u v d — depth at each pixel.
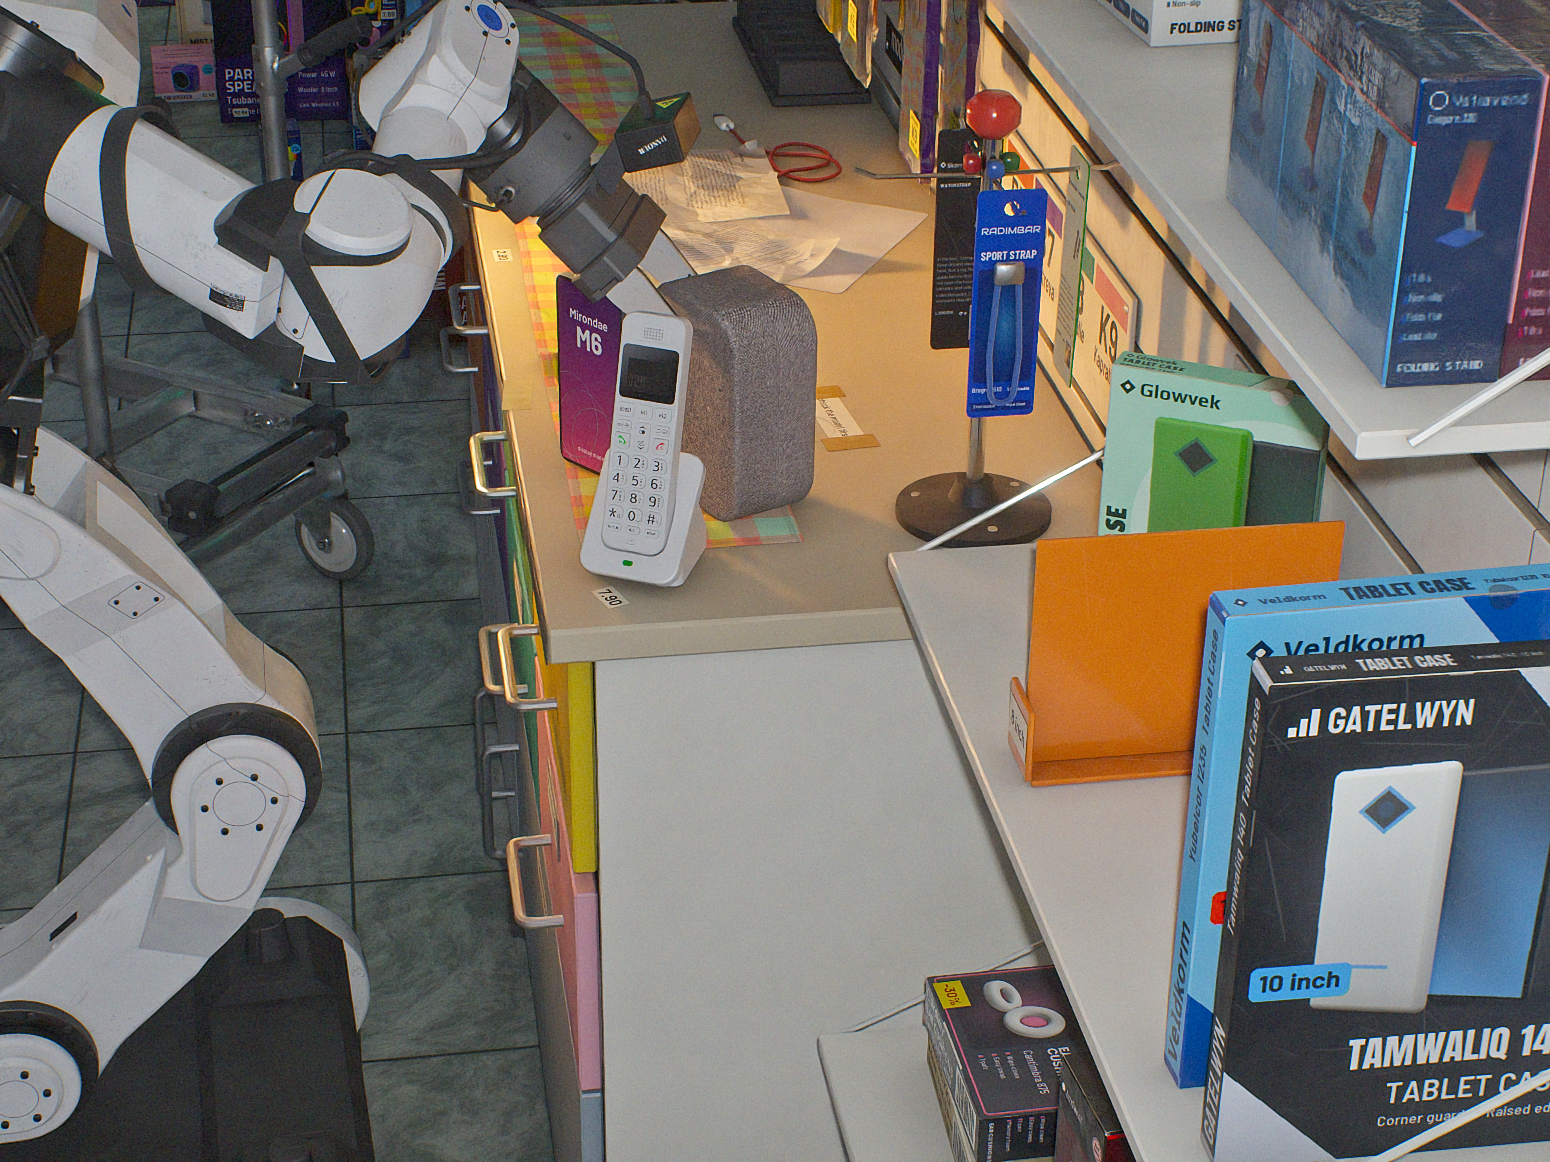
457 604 3.745
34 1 1.931
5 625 3.677
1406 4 1.122
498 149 1.972
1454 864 1.213
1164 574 1.542
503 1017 2.930
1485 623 1.235
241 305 1.766
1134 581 1.541
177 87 5.624
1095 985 1.406
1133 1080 1.338
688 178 2.719
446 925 3.078
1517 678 1.170
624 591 1.976
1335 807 1.189
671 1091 2.145
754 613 1.950
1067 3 1.572
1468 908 1.226
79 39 1.927
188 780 2.264
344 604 3.741
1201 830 1.264
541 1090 2.823
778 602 1.965
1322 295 1.159
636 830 2.024
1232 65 1.472
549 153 1.977
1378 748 1.177
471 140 1.923
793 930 2.090
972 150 2.139
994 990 1.932
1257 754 1.176
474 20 1.947
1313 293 1.170
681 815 2.024
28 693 3.519
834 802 2.040
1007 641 1.724
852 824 2.052
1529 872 1.222
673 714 1.982
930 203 2.697
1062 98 2.233
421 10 1.982
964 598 1.774
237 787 2.267
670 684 1.969
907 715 2.014
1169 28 1.495
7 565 2.142
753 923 2.081
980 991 1.930
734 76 3.049
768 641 1.954
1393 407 1.079
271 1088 2.520
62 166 1.776
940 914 2.105
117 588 2.187
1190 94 1.427
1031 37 1.521
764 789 2.025
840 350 2.370
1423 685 1.165
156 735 2.281
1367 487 1.605
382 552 3.878
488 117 1.925
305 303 1.770
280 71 3.470
